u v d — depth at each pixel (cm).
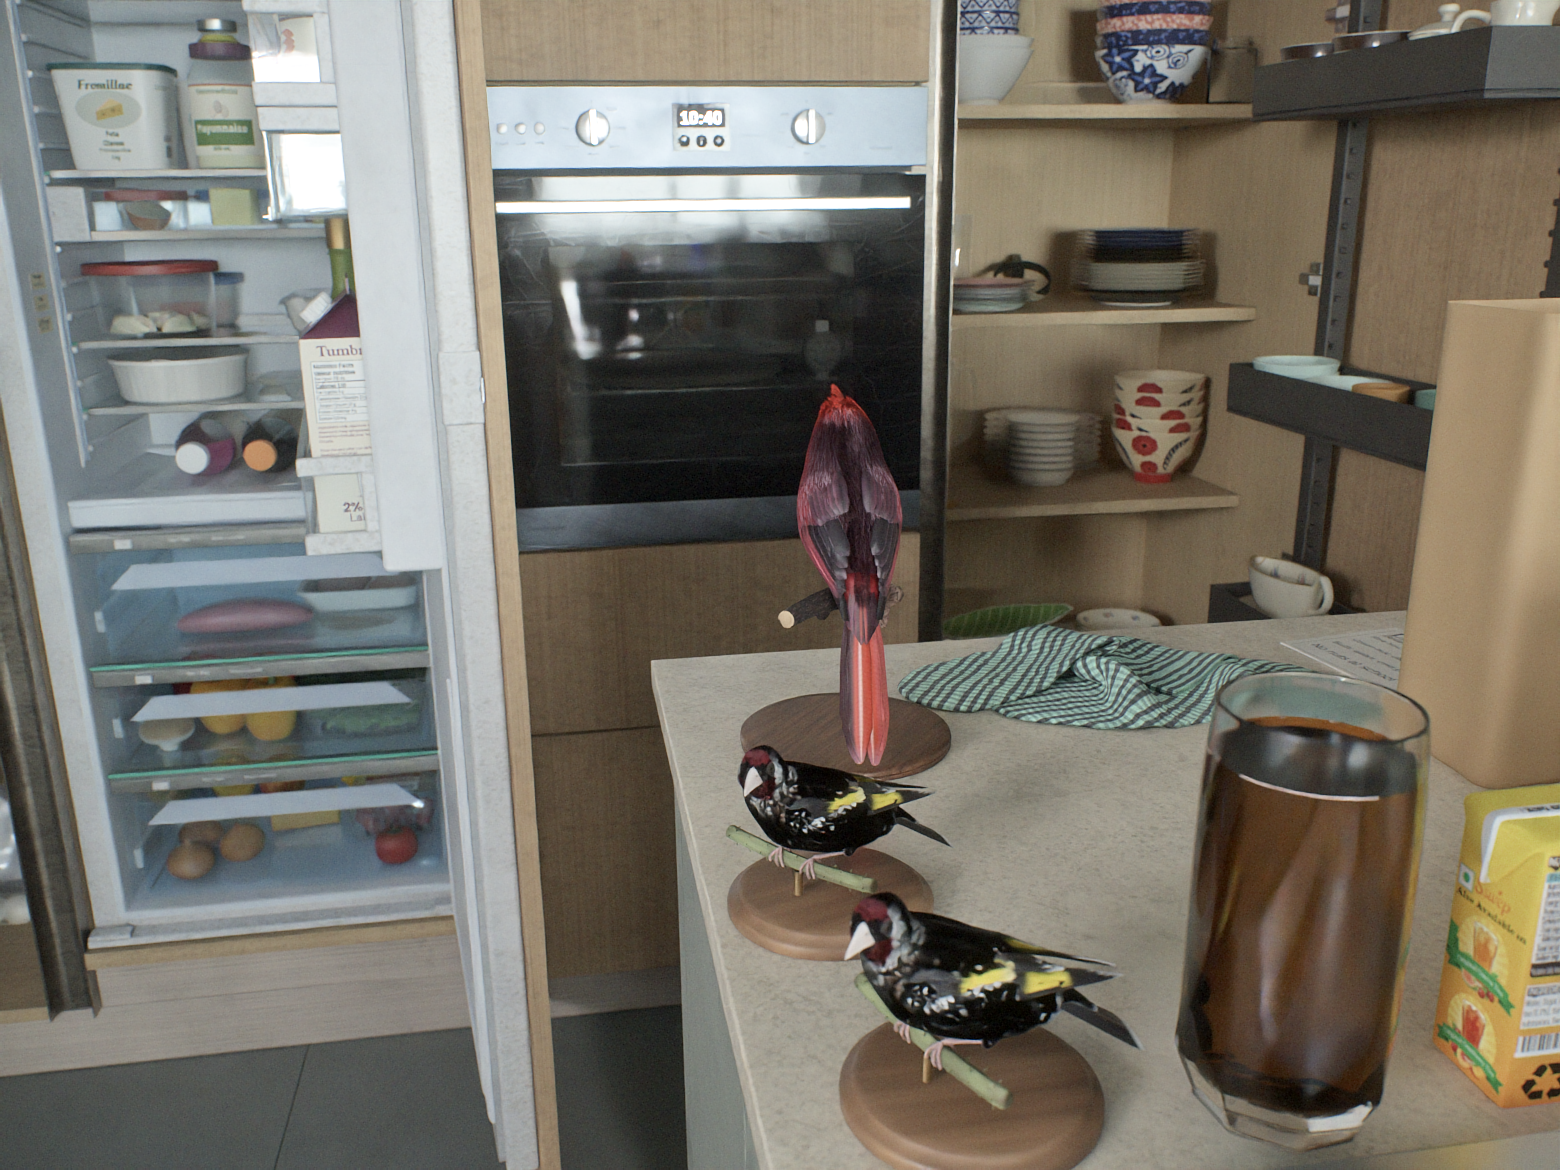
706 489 182.2
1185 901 60.2
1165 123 217.7
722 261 219.0
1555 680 69.5
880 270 177.7
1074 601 258.1
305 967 197.7
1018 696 83.1
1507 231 155.5
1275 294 205.8
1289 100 166.1
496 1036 136.3
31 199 172.0
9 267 165.7
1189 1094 47.4
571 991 206.3
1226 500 220.0
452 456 118.6
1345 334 187.5
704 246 217.8
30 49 174.7
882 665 71.5
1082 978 45.8
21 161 169.4
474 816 129.4
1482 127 158.4
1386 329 178.5
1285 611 181.5
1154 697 81.2
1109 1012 48.0
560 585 182.6
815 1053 49.9
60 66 173.5
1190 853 64.6
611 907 197.8
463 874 145.3
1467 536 70.9
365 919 194.6
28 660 175.6
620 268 214.3
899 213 176.0
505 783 128.6
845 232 175.5
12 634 177.3
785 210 168.1
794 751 75.1
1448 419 71.6
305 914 195.1
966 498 219.8
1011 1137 43.9
